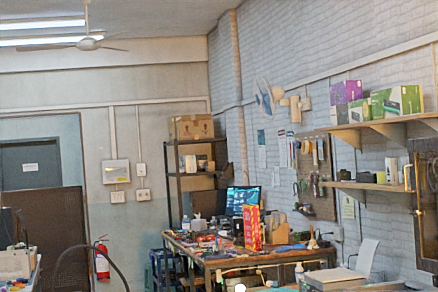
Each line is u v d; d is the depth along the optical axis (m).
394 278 4.155
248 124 7.215
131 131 8.745
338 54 4.768
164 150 8.728
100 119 8.681
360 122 3.837
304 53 5.428
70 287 8.856
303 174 5.583
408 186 3.481
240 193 6.919
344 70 4.629
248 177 7.350
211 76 8.789
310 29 5.259
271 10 6.170
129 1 6.653
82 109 8.645
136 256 8.708
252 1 6.738
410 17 3.744
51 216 8.817
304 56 5.433
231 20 7.368
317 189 5.294
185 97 8.878
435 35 3.459
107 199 8.666
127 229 8.699
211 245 5.569
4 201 8.634
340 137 4.488
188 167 7.923
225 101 7.856
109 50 8.651
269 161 6.571
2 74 8.482
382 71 4.131
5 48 8.425
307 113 5.463
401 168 3.696
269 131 6.502
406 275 3.999
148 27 8.069
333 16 4.801
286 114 5.975
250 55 6.951
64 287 8.831
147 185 8.760
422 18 3.618
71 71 8.634
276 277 6.605
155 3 6.833
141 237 8.727
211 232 6.463
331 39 4.870
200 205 7.929
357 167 4.593
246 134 7.322
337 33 4.757
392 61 3.994
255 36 6.728
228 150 7.883
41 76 8.567
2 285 5.405
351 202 4.719
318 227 5.396
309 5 5.239
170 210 8.718
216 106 8.630
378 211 4.321
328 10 4.881
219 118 8.515
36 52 8.490
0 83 8.475
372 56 4.194
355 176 4.244
